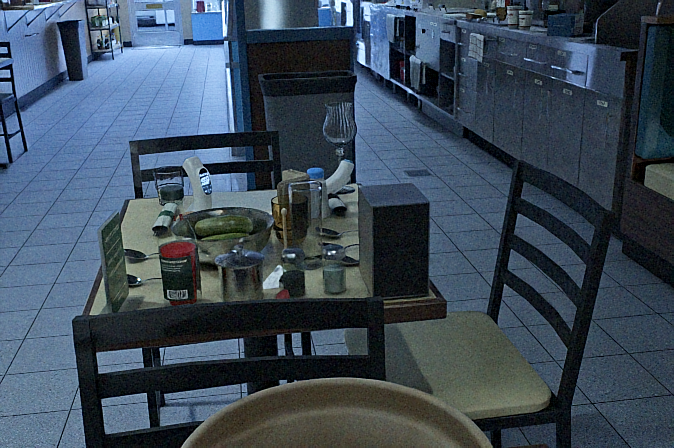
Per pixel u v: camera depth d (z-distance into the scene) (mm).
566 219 3922
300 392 759
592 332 2709
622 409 2235
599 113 3555
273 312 1033
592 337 2672
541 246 3554
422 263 1233
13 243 3801
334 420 763
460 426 689
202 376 1042
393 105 7378
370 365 1037
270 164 2164
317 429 761
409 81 7419
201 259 1371
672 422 2165
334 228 1605
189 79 9660
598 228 1372
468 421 685
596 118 3588
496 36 4827
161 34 14465
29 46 8344
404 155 5375
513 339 2674
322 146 3981
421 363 1590
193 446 667
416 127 6317
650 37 3083
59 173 5151
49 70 9197
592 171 3667
